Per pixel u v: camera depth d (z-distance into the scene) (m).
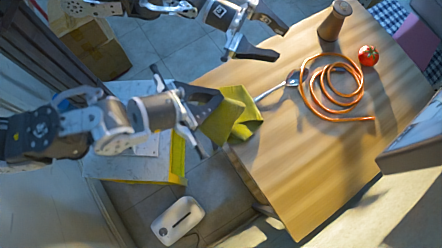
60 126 0.265
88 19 0.965
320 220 0.482
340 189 0.499
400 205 0.335
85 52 1.107
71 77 0.427
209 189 1.219
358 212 0.436
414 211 0.289
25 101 0.924
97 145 0.268
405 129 0.326
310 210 0.489
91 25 0.988
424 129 0.255
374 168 0.510
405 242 0.245
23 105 0.849
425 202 0.284
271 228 0.779
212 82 0.573
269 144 0.531
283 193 0.500
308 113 0.550
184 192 1.216
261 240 0.715
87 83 0.477
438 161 0.210
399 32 0.852
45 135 0.261
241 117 0.534
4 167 0.284
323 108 0.547
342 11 0.504
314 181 0.506
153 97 0.324
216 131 0.492
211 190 1.218
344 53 0.596
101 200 1.103
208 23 0.432
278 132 0.538
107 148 0.277
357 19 0.631
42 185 0.753
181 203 0.990
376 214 0.372
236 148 0.529
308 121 0.544
